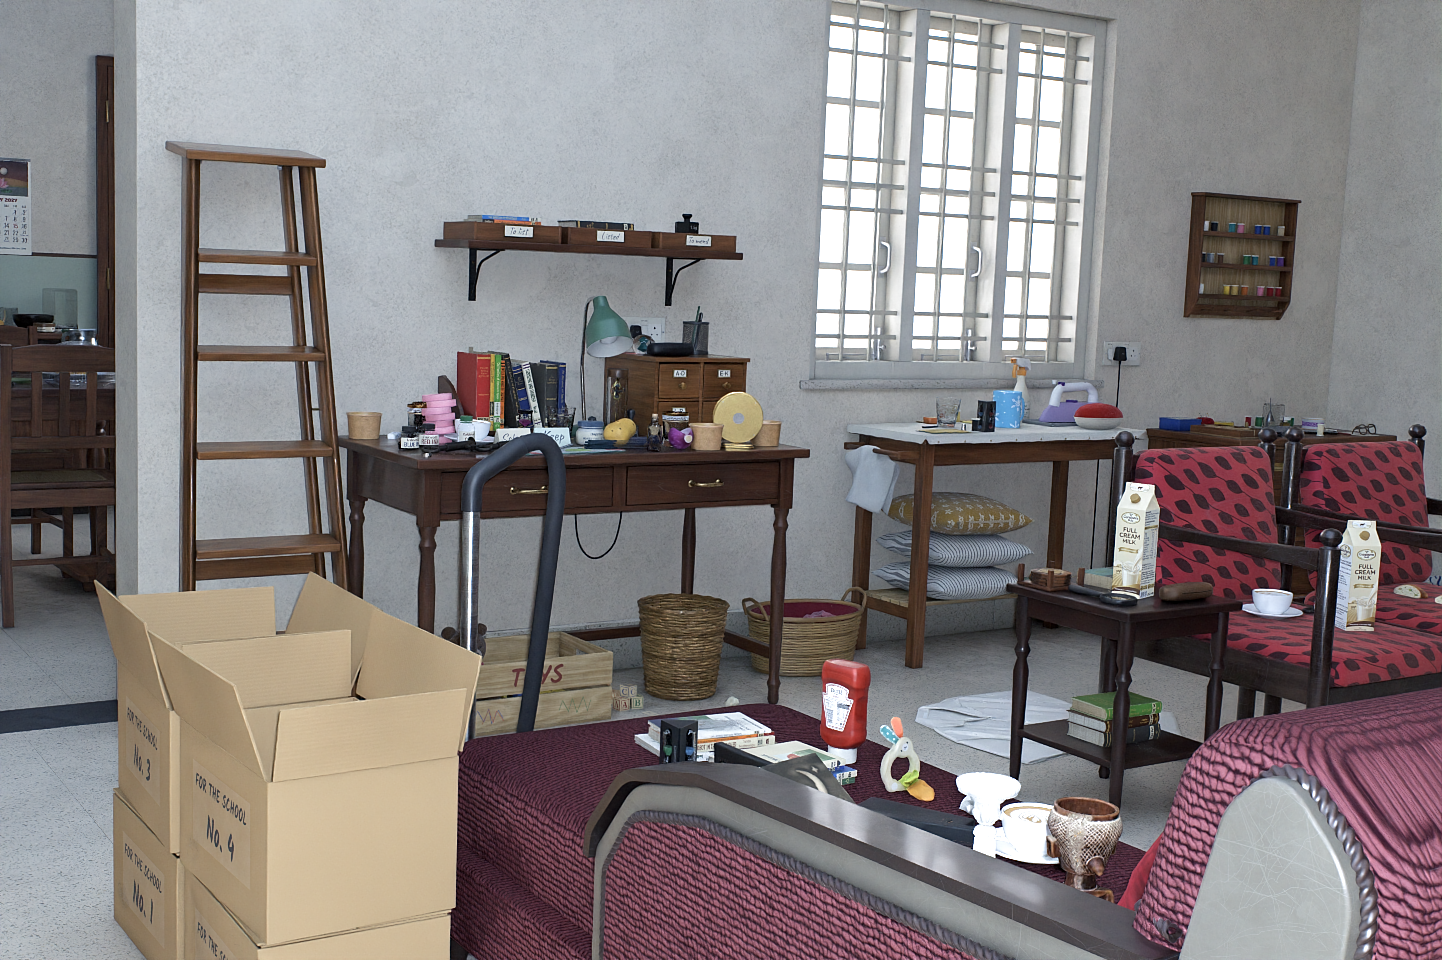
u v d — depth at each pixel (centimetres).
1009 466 609.0
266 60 447.7
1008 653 574.0
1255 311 660.1
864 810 193.0
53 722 444.9
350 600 305.4
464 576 313.9
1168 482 434.3
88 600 602.0
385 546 483.1
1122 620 378.5
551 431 461.5
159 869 288.6
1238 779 142.8
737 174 531.3
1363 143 681.9
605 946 229.5
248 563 441.9
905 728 472.1
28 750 419.2
